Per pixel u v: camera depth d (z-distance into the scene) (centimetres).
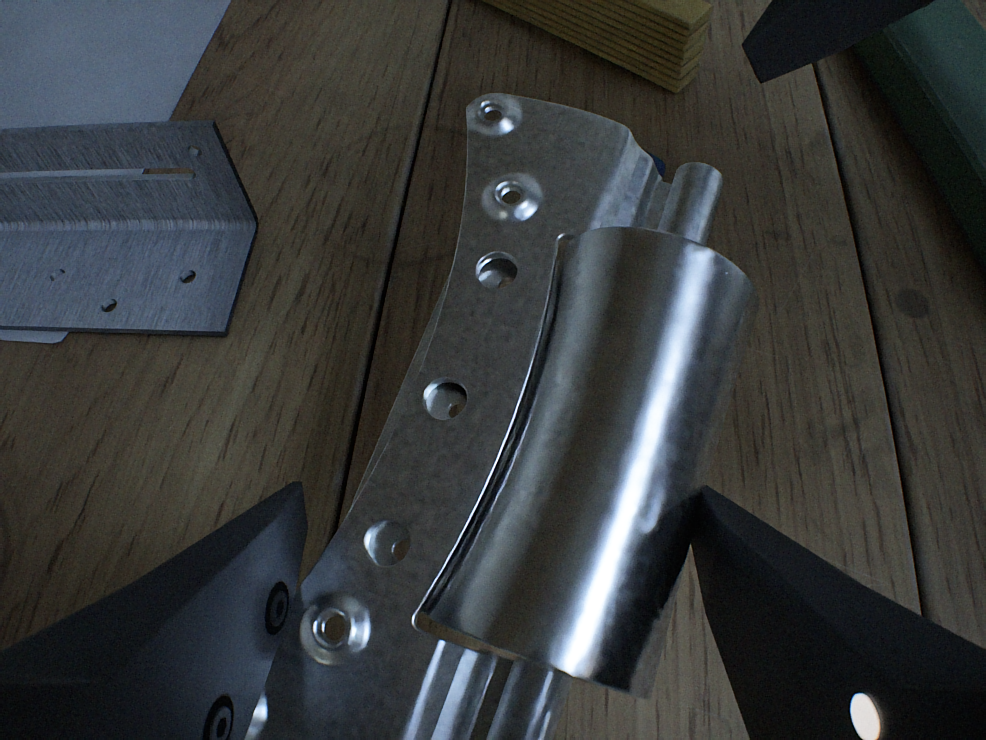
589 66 29.0
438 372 13.1
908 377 21.2
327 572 12.0
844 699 7.6
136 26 32.2
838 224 24.3
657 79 28.1
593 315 12.2
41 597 18.8
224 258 24.1
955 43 25.8
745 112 27.3
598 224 13.9
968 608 17.7
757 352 21.9
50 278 24.2
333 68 29.7
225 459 20.8
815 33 11.8
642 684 10.5
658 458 11.2
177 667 8.2
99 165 22.6
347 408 21.5
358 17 31.5
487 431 12.6
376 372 22.1
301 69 29.8
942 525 18.8
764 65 12.1
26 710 5.8
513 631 10.1
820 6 11.3
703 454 11.7
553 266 13.6
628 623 10.4
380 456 12.7
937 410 20.6
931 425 20.4
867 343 21.9
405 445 12.7
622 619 10.4
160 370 22.4
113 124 21.3
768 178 25.5
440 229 24.9
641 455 11.1
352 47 30.4
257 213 25.7
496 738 11.0
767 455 20.1
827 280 23.1
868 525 19.0
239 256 24.2
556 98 28.1
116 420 21.6
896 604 8.3
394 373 22.0
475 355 13.1
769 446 20.3
